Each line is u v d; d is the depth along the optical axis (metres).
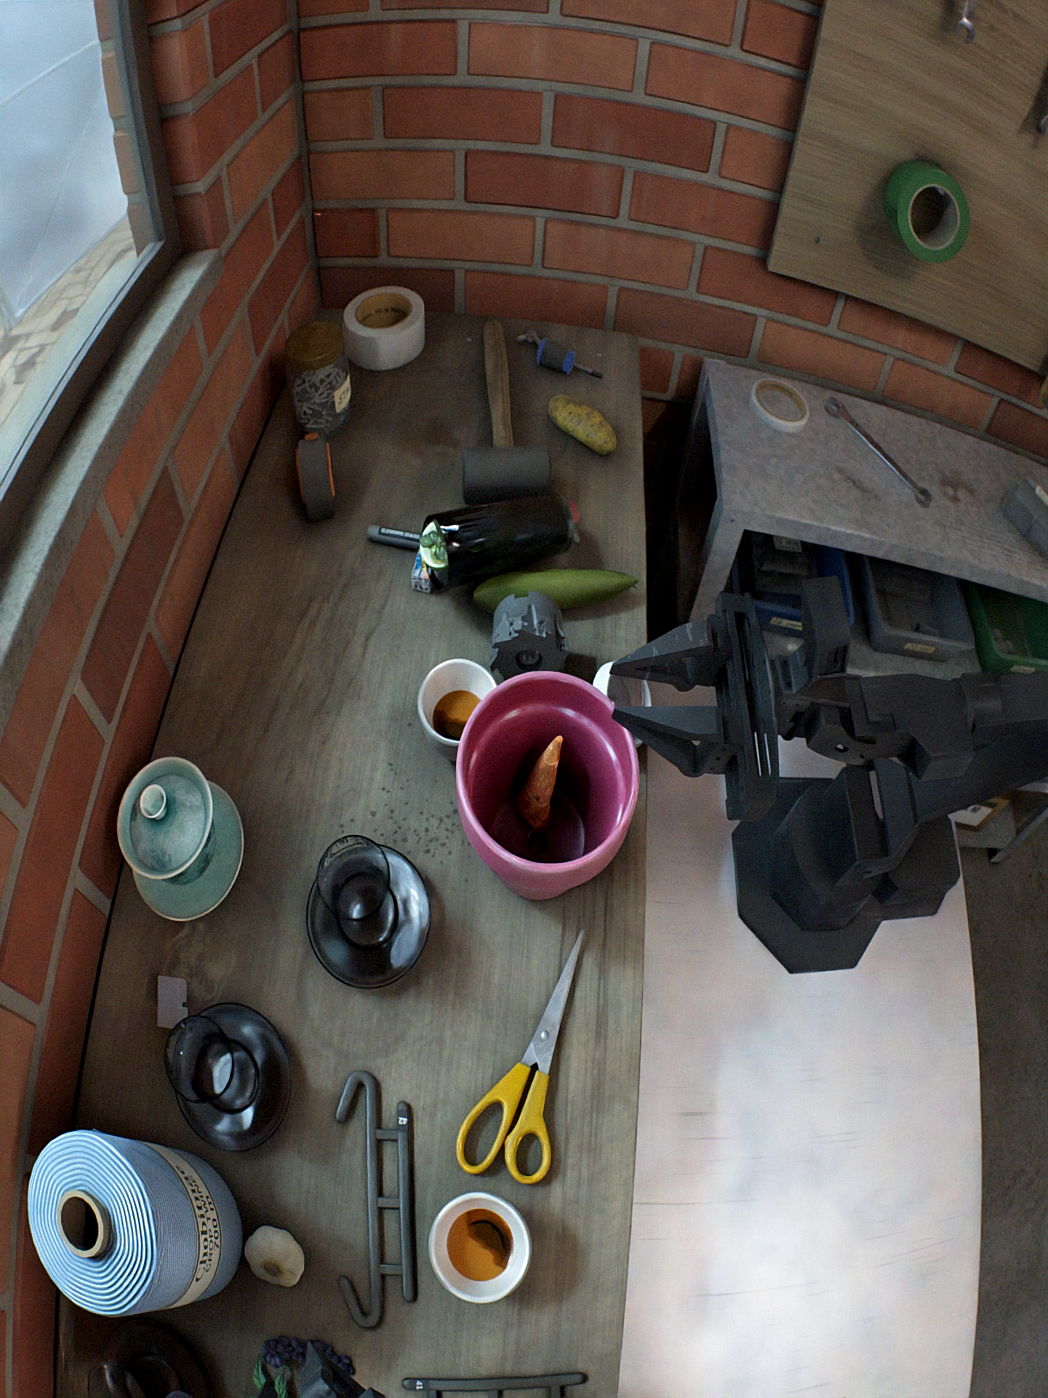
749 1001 0.726
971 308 0.846
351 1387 0.308
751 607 0.547
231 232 0.697
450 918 0.612
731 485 0.903
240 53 0.587
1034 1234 1.139
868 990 0.732
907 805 0.648
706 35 0.672
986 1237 1.157
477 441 0.879
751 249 0.899
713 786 0.842
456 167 0.856
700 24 0.662
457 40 0.714
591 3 0.661
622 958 0.604
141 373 0.553
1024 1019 1.408
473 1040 0.565
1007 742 0.610
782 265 0.877
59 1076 0.489
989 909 1.548
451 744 0.624
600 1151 0.527
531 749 0.630
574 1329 0.455
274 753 0.671
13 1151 0.401
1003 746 0.611
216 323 0.707
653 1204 0.625
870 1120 0.661
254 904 0.603
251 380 0.843
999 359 0.922
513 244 0.939
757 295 0.950
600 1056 0.564
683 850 0.804
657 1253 0.601
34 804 0.475
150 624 0.665
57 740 0.507
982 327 0.863
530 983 0.590
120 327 0.569
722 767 0.520
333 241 0.944
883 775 0.676
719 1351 0.548
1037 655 1.128
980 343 0.885
